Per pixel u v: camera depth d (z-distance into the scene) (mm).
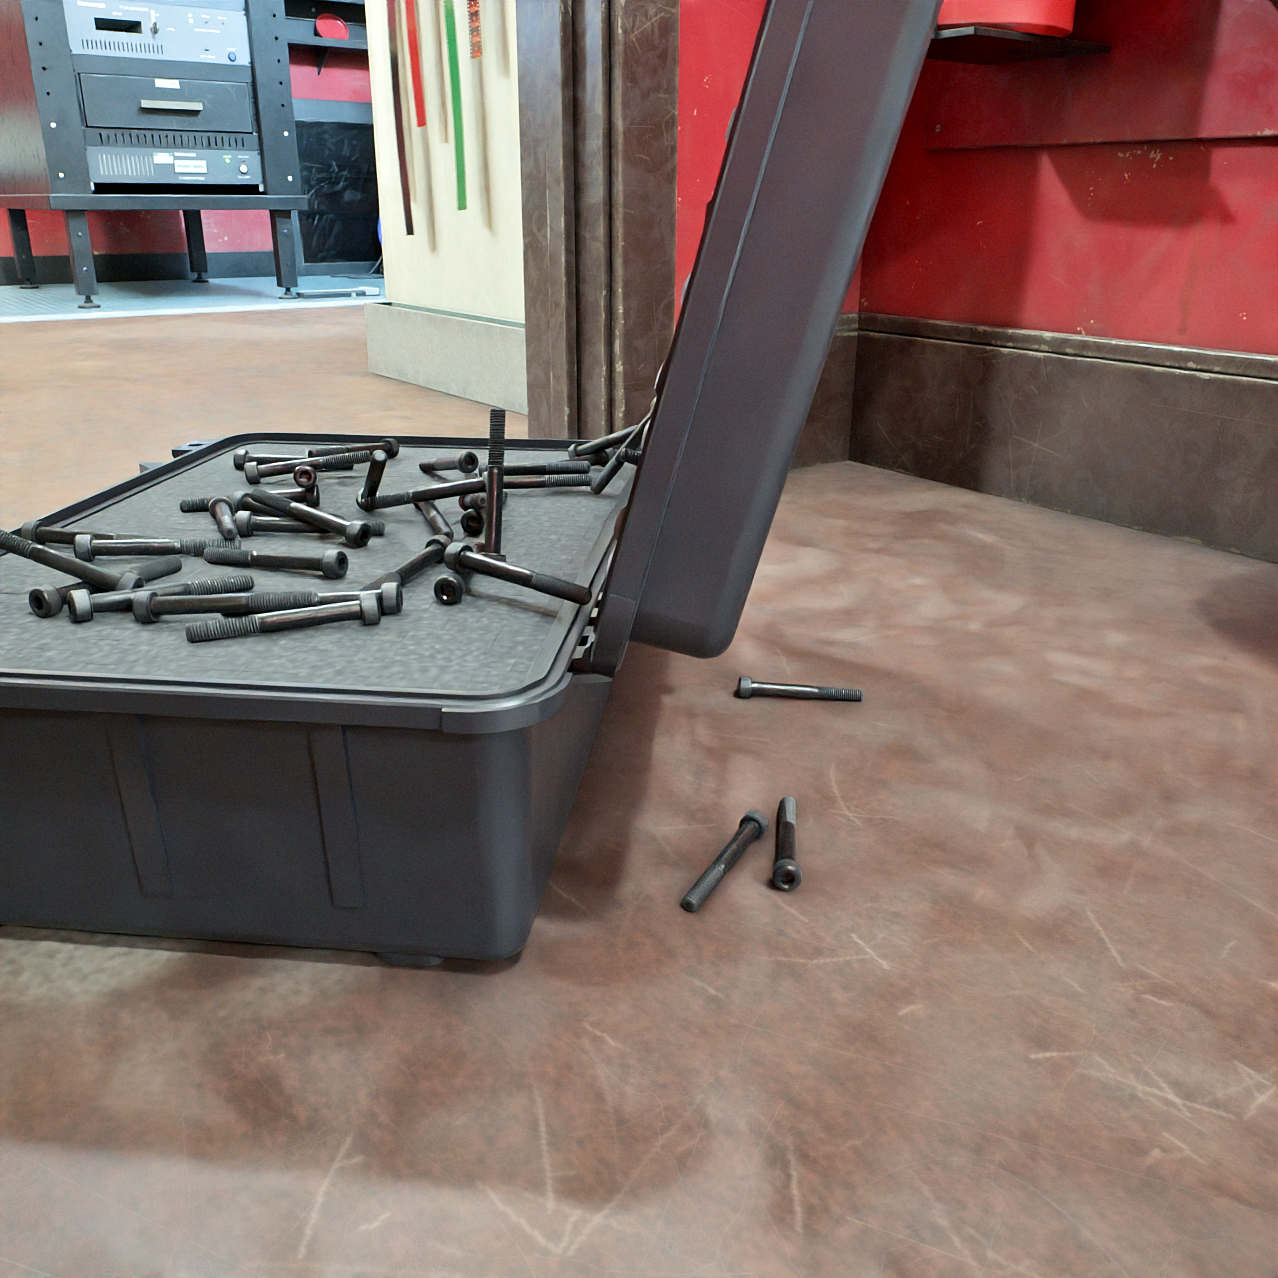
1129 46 998
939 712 691
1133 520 1083
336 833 429
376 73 1838
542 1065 407
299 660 442
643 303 1130
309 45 4261
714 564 376
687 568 377
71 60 2934
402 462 778
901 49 318
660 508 359
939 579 936
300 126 4378
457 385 1788
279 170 3310
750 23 1126
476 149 1707
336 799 422
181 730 421
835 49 319
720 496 368
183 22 3079
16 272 4025
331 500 678
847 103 323
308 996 442
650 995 443
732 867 529
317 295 3484
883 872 526
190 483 717
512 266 1694
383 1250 335
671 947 472
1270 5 902
